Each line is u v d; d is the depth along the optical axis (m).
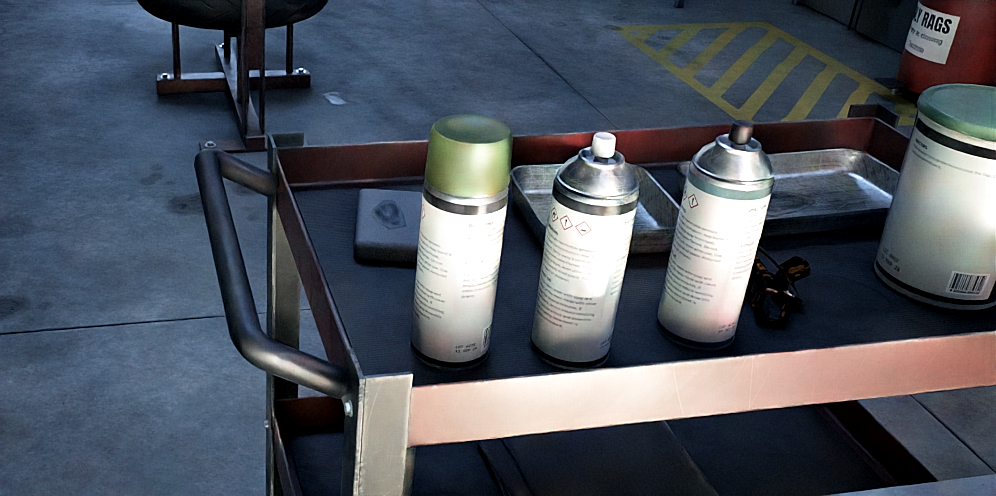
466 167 0.772
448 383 0.768
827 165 1.207
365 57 3.935
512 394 0.784
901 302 0.970
